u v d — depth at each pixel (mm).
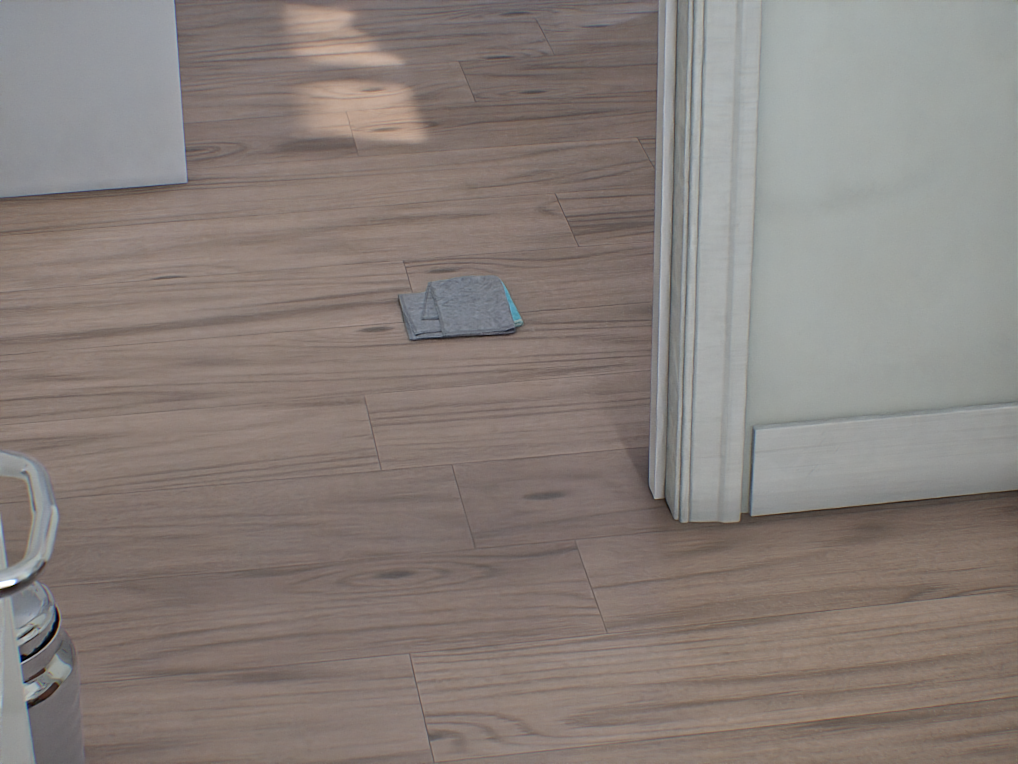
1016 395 2558
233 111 3614
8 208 3306
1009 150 2412
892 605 2411
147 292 3065
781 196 2396
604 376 2851
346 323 2981
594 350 2911
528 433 2732
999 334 2517
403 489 2624
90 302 3041
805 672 2310
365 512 2582
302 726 2241
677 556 2498
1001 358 2532
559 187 3347
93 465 2675
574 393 2815
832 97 2352
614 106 3615
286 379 2852
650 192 3329
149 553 2512
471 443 2713
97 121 3307
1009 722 2231
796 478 2551
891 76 2351
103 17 3236
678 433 2510
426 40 3879
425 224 3241
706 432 2505
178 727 2240
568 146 3478
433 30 3920
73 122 3302
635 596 2432
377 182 3368
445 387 2831
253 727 2240
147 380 2853
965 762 2178
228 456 2691
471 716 2253
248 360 2896
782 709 2257
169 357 2905
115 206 3306
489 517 2571
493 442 2714
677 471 2532
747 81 2312
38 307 3030
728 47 2297
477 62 3786
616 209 3279
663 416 2551
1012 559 2484
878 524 2549
